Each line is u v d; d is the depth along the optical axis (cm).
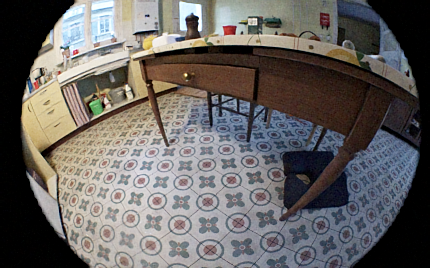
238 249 42.2
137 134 117.8
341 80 17.7
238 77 31.3
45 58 56.8
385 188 45.8
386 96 11.1
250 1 174.0
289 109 28.2
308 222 48.7
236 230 51.0
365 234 27.4
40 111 60.5
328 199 50.1
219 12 225.8
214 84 37.5
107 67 120.9
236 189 71.8
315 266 25.5
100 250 28.1
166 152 98.0
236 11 204.3
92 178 69.3
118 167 82.1
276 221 52.9
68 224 31.1
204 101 178.1
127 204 58.7
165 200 64.6
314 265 26.3
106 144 103.9
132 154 94.8
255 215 57.3
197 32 37.3
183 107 164.3
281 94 27.8
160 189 70.6
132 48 149.8
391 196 37.0
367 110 15.1
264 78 28.5
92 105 125.8
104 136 114.9
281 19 167.4
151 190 69.4
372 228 27.7
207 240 46.6
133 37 161.2
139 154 95.2
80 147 97.4
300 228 46.9
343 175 60.2
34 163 35.5
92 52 121.7
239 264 35.3
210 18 245.5
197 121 135.2
